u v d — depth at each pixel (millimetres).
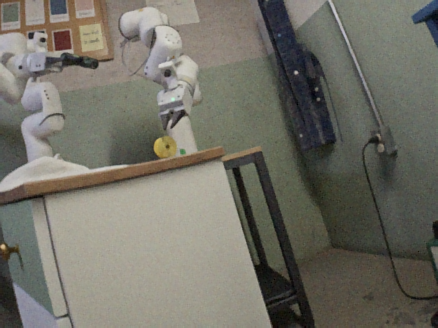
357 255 1345
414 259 1071
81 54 1716
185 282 464
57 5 1800
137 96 1707
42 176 574
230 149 1704
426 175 1035
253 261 1462
